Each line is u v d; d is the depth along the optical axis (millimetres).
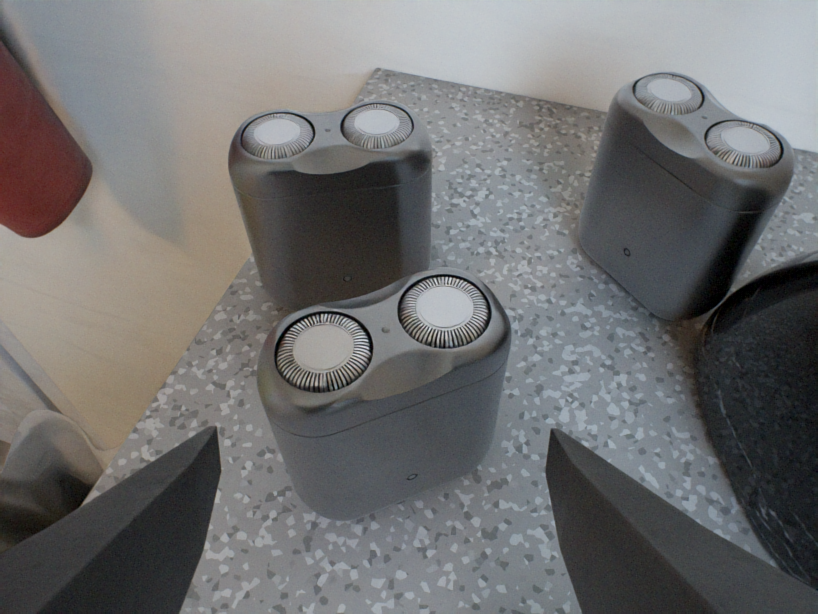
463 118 300
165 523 98
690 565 81
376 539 184
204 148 417
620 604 95
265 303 235
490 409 163
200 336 226
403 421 148
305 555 181
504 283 240
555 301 235
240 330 228
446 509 189
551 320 230
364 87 315
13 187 371
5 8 382
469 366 141
